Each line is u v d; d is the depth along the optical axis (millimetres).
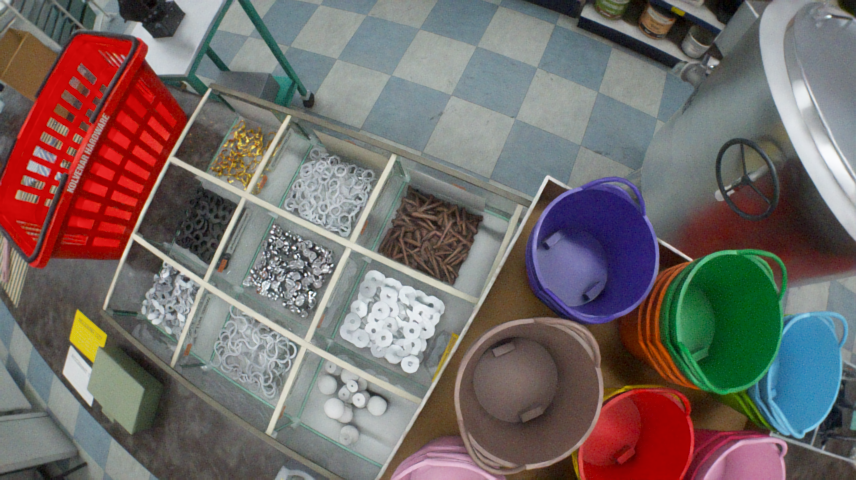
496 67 1666
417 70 1679
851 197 436
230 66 1751
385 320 574
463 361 319
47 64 620
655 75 1636
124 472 1338
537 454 314
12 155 473
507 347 397
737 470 363
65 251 486
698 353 365
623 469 394
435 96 1645
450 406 461
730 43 685
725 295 365
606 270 444
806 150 463
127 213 666
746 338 331
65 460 1342
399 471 337
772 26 516
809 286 1392
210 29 905
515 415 396
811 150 462
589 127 1588
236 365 565
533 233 380
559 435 331
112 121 507
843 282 1381
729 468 377
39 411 1401
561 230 456
